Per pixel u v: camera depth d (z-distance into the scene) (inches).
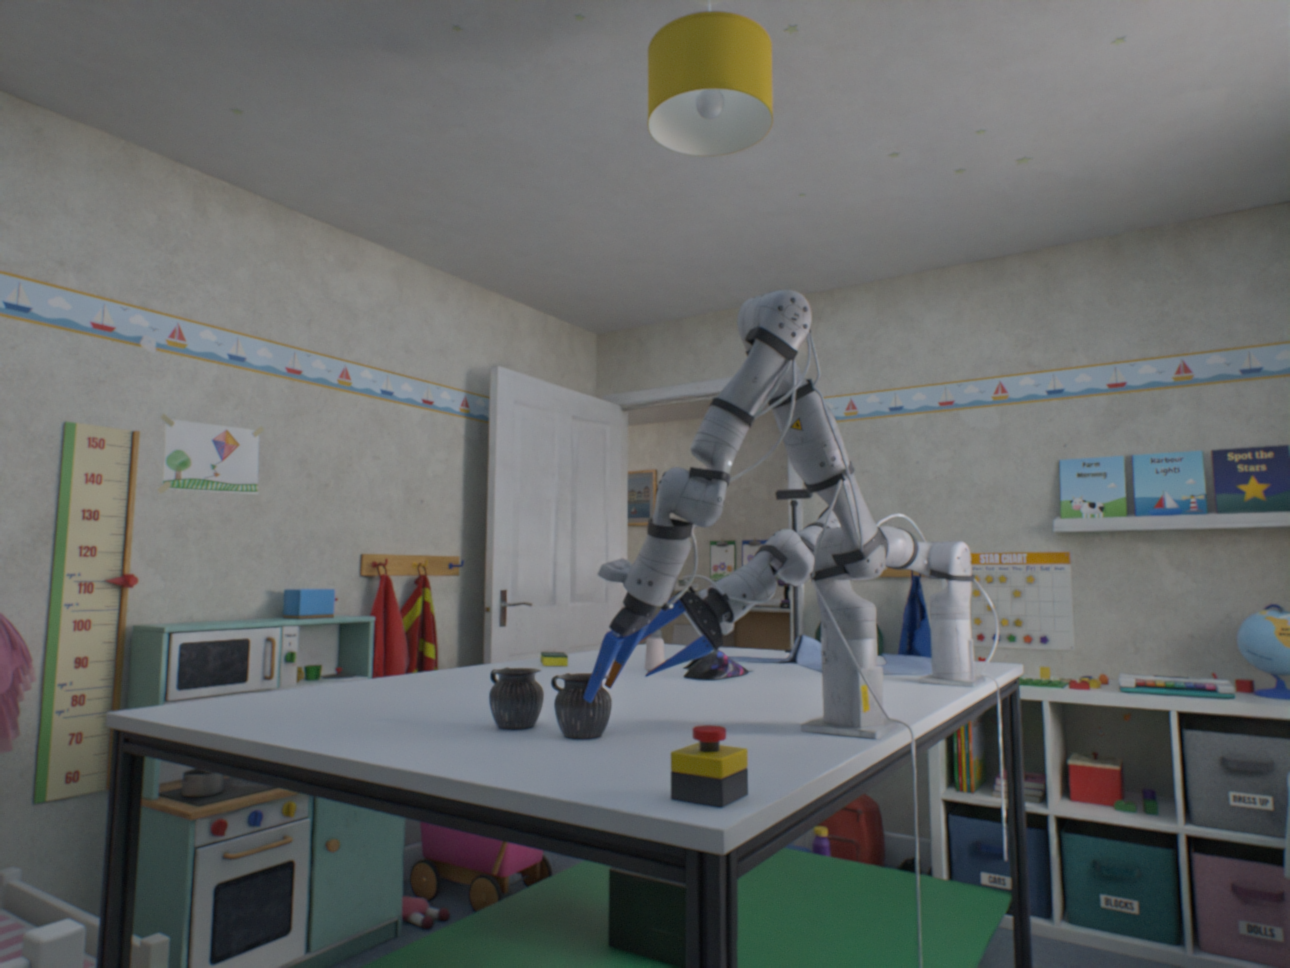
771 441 247.36
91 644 88.70
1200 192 107.12
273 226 110.22
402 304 128.06
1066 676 118.28
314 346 114.43
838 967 75.60
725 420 49.05
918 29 75.30
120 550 91.67
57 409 87.63
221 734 52.69
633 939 78.36
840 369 141.31
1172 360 114.87
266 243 109.22
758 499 247.88
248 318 106.46
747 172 102.12
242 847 85.99
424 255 128.97
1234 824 95.18
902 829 128.57
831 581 55.91
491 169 101.53
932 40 76.84
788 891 93.74
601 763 44.80
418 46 77.91
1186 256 115.15
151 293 96.45
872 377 138.10
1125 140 94.38
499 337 146.19
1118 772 105.37
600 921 85.49
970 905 89.90
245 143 95.55
